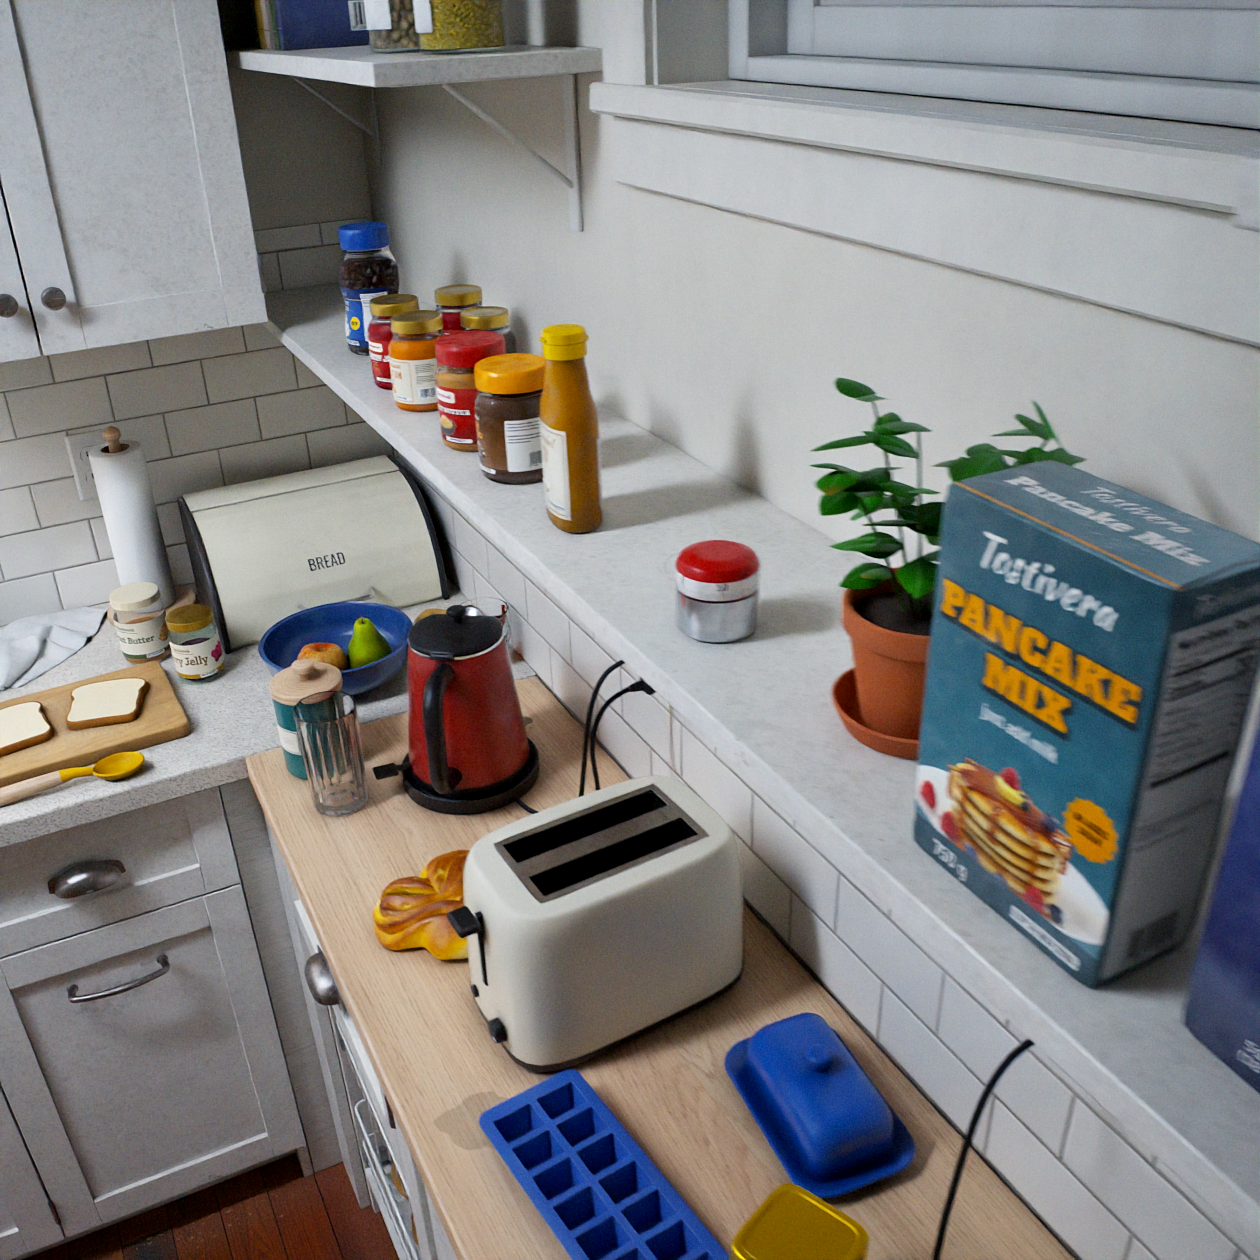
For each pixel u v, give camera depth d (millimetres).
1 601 2016
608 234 1284
